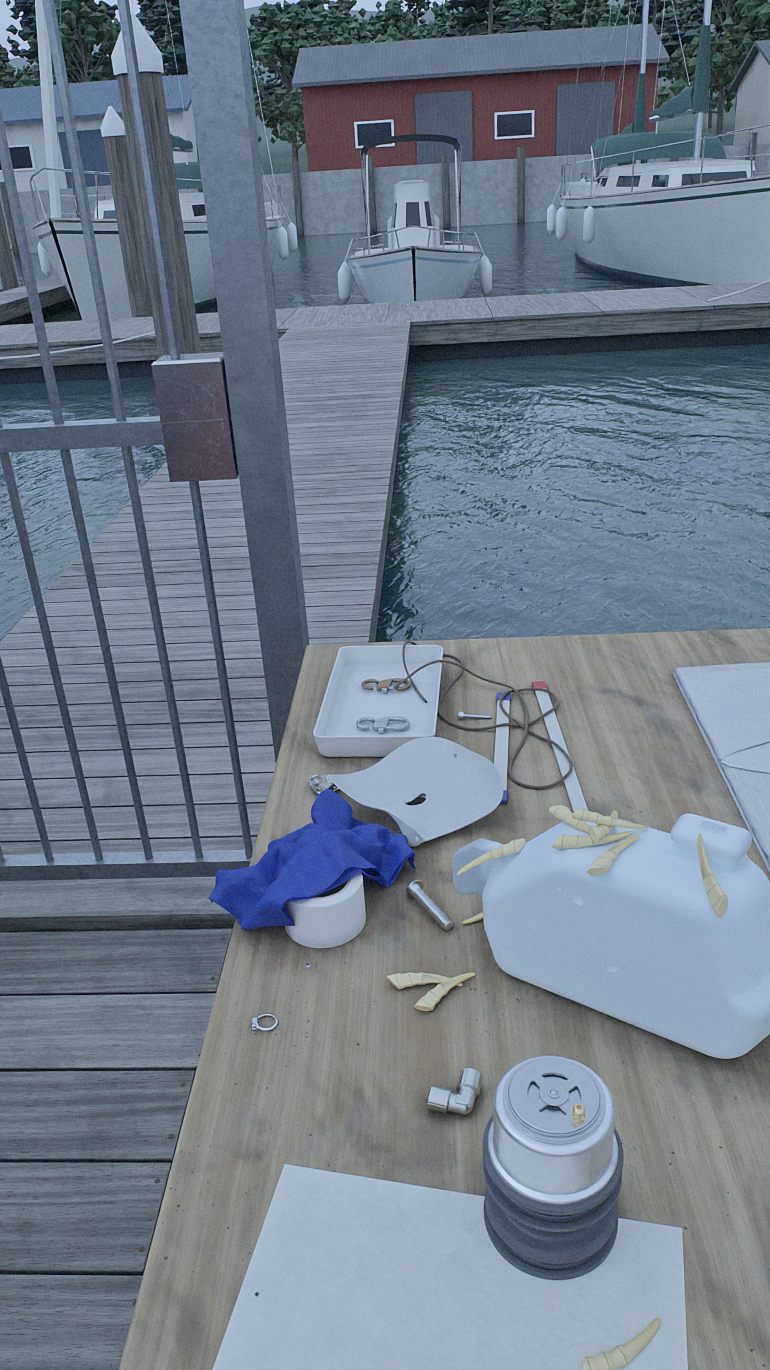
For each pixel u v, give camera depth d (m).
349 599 3.744
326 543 4.340
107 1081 1.770
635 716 1.267
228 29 1.394
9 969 2.043
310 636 3.459
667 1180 0.687
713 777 1.132
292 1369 0.590
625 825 0.789
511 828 1.067
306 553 4.238
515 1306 0.616
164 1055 1.815
